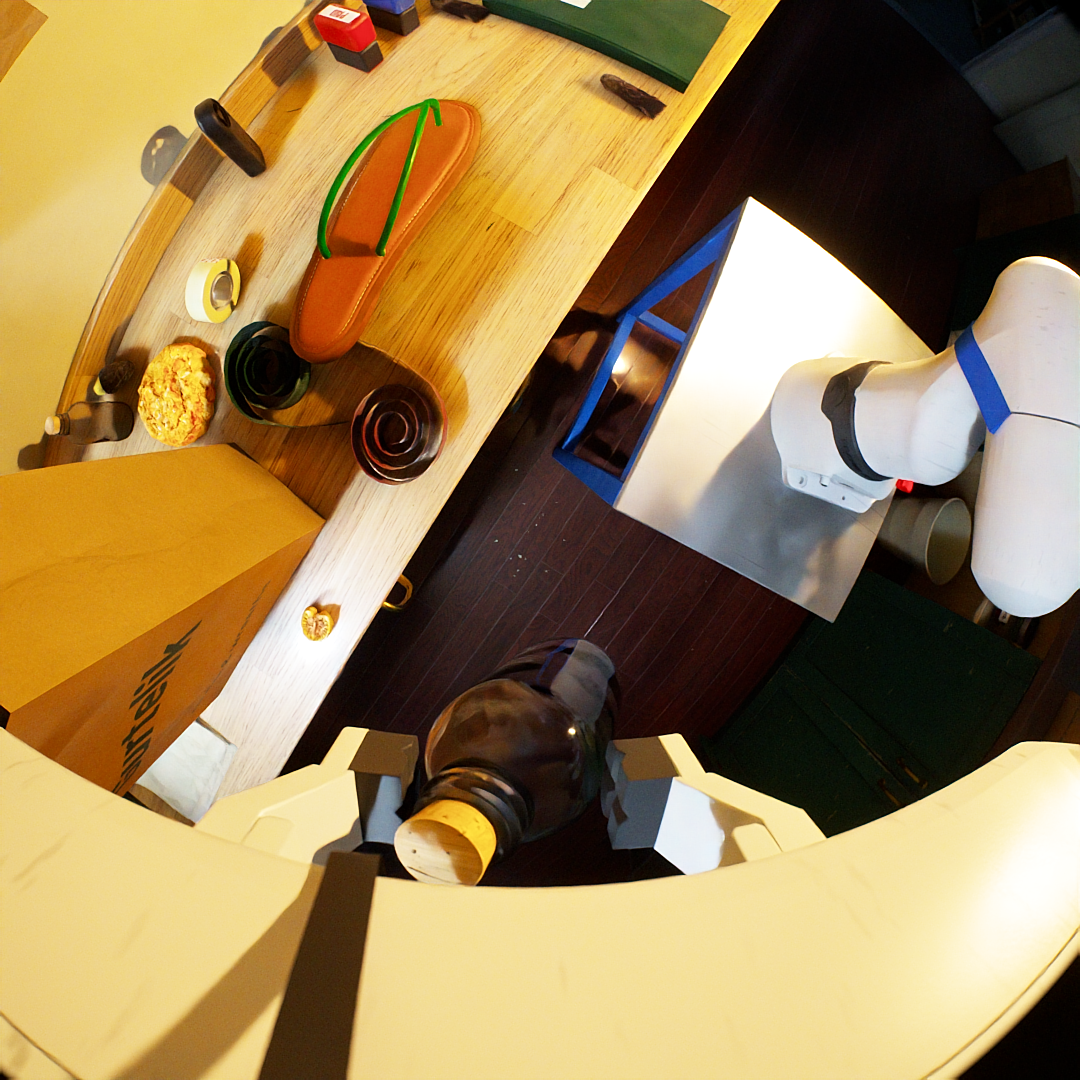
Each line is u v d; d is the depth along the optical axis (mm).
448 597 1335
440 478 374
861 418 338
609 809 78
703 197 1125
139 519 215
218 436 378
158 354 358
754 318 472
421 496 377
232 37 235
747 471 499
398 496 378
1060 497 124
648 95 302
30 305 243
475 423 367
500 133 328
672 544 1282
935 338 1121
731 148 1087
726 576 1288
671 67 288
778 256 457
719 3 279
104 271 306
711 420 493
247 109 313
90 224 257
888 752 679
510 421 1255
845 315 461
